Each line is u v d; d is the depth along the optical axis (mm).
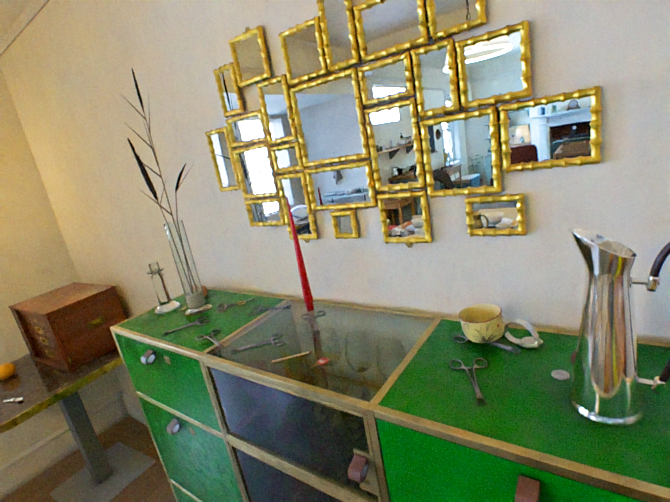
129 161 1562
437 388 661
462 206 826
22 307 1839
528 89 667
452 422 579
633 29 579
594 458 475
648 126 606
